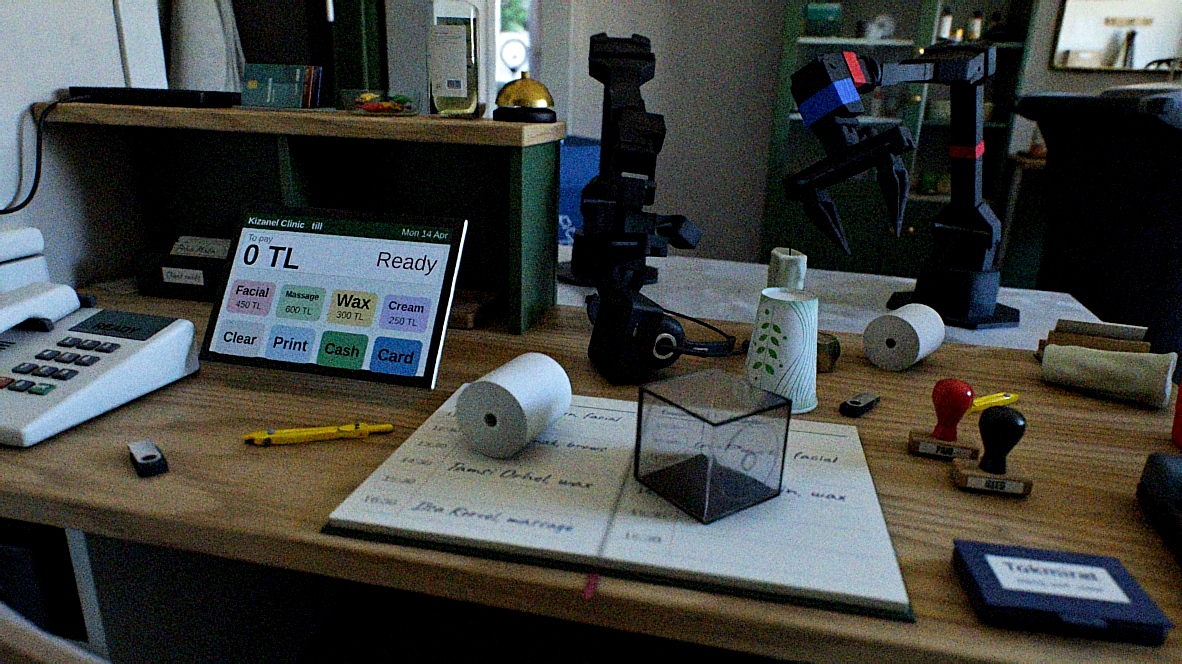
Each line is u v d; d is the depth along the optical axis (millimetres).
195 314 965
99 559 613
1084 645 431
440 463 586
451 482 559
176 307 991
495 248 1053
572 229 2936
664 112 3439
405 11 2054
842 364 873
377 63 2123
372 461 609
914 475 620
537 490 553
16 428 598
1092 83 3039
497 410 583
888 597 448
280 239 763
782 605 455
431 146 1029
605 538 497
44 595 608
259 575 826
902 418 731
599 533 502
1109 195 2037
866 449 663
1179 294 1868
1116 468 645
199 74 2089
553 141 979
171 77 2097
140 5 1111
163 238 1170
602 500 542
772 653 449
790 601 456
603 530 505
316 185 989
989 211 1216
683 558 478
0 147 944
